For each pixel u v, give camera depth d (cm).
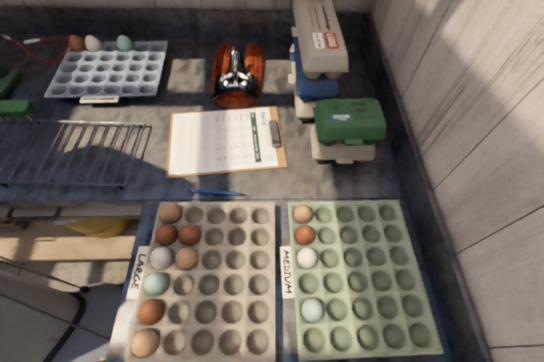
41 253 119.1
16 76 84.6
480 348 45.3
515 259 40.8
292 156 74.7
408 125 69.5
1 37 96.6
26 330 93.1
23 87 84.7
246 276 55.7
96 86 82.9
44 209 76.7
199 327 51.0
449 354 52.6
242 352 49.1
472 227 49.2
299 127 80.0
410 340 51.1
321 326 51.7
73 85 81.9
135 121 79.2
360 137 63.7
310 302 51.4
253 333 52.2
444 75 56.8
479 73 47.4
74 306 112.1
